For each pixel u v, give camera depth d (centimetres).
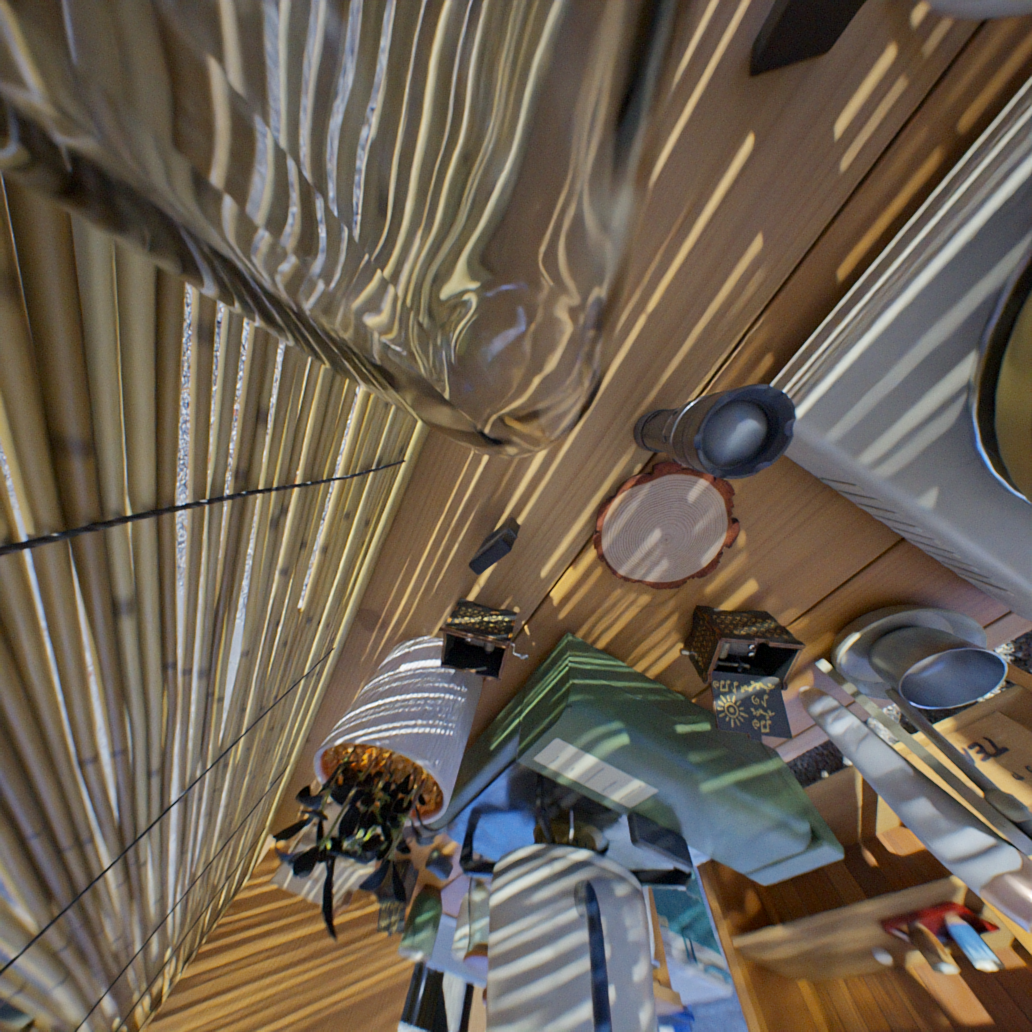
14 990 14.5
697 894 113.0
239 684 18.0
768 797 23.3
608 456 22.3
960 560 18.0
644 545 24.0
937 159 14.7
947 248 12.1
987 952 79.6
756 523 22.8
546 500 24.2
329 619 26.6
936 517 16.0
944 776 18.2
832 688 28.0
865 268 16.6
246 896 57.0
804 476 21.1
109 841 15.1
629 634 28.5
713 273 17.5
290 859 17.9
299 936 56.4
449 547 27.2
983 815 16.5
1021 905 15.0
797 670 27.7
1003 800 16.4
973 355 13.0
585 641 29.5
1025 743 85.0
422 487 25.2
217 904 50.9
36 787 10.0
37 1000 16.6
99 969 21.9
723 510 22.1
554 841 26.9
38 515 6.6
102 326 6.0
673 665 29.3
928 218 13.3
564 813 29.7
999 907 15.6
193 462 9.1
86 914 16.9
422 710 24.4
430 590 29.4
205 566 11.5
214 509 10.5
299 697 30.8
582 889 21.1
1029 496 13.2
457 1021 195.8
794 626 25.9
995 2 12.0
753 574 24.5
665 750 21.9
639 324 18.9
